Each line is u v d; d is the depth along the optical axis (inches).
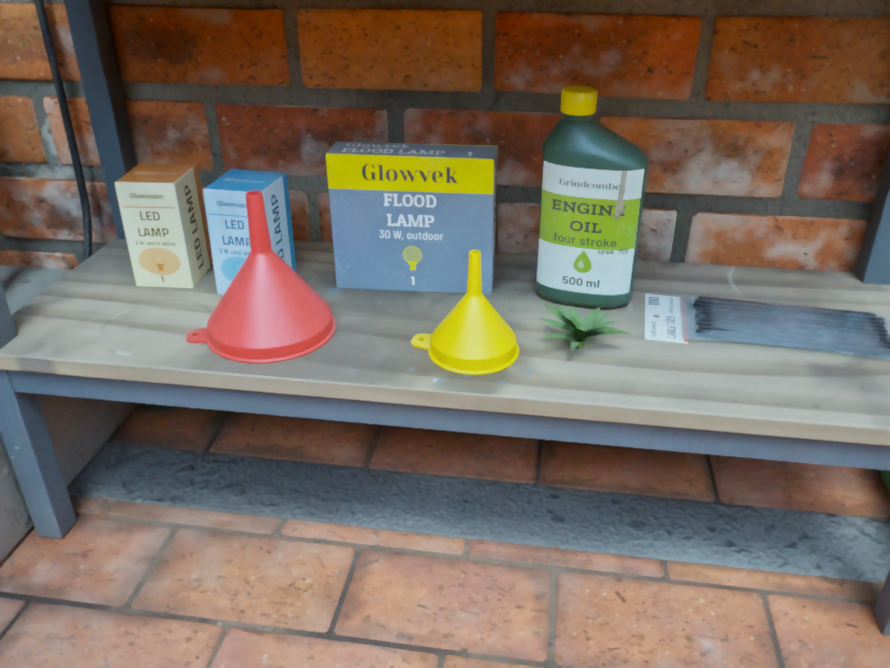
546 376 27.13
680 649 28.55
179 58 34.55
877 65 30.44
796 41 30.46
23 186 38.95
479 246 31.62
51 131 37.25
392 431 40.13
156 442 39.42
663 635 29.08
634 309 31.43
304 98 34.74
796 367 27.58
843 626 29.40
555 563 32.25
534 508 35.11
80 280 33.98
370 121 34.65
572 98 28.03
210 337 28.75
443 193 30.69
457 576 31.62
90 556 32.68
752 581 31.34
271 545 33.16
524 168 34.62
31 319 30.89
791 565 32.09
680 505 35.24
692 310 31.34
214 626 29.53
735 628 29.36
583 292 31.01
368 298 32.37
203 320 30.77
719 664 28.00
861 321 29.71
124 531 33.95
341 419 28.02
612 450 38.69
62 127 37.03
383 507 35.20
